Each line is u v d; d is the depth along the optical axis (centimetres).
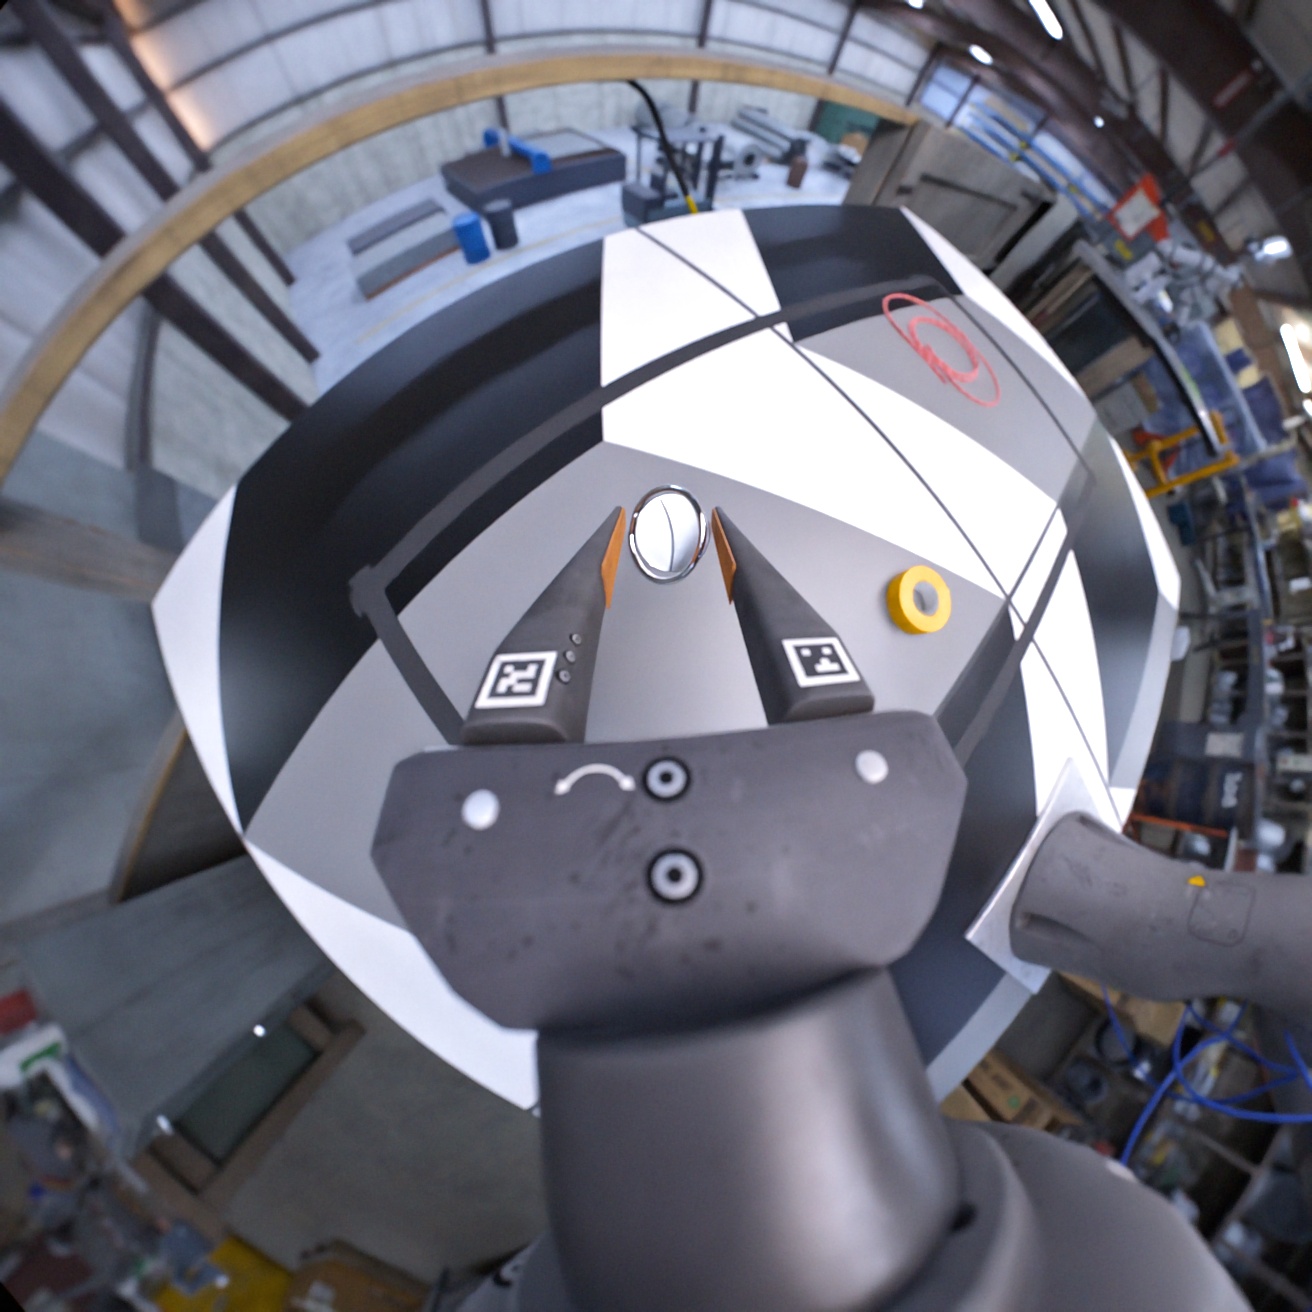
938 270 49.1
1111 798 43.9
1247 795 111.3
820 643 8.6
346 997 53.2
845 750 6.1
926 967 30.7
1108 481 55.7
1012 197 73.3
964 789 6.1
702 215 34.3
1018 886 34.4
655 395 29.2
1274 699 199.5
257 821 13.1
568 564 10.2
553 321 26.8
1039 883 32.7
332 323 271.1
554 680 6.5
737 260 34.5
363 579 19.8
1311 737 137.7
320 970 39.4
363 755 18.6
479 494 23.8
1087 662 43.8
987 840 34.5
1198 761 155.7
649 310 30.0
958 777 6.1
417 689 20.9
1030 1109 76.4
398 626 20.7
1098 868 28.8
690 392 30.2
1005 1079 97.0
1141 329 102.2
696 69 17.5
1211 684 277.8
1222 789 128.4
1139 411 203.2
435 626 21.9
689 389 30.2
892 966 29.5
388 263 273.2
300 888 13.9
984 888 33.9
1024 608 39.9
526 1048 18.4
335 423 18.8
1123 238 109.7
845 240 42.0
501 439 24.6
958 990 31.7
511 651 6.7
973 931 31.8
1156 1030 101.6
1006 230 97.5
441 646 21.9
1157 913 20.3
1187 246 81.7
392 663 20.3
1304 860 97.7
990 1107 94.5
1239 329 431.2
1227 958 11.9
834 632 9.2
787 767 5.7
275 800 14.4
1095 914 25.7
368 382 20.0
